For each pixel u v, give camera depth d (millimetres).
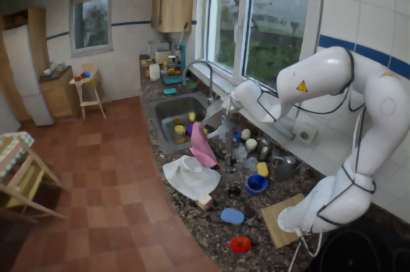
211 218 325
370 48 300
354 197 90
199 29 1414
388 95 97
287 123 677
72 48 1478
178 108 1156
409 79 166
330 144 443
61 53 1262
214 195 430
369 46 302
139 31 2252
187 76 1605
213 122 489
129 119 1879
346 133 386
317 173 464
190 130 967
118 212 518
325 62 201
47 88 839
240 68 996
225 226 294
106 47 1970
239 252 164
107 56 1984
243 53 969
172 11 1296
